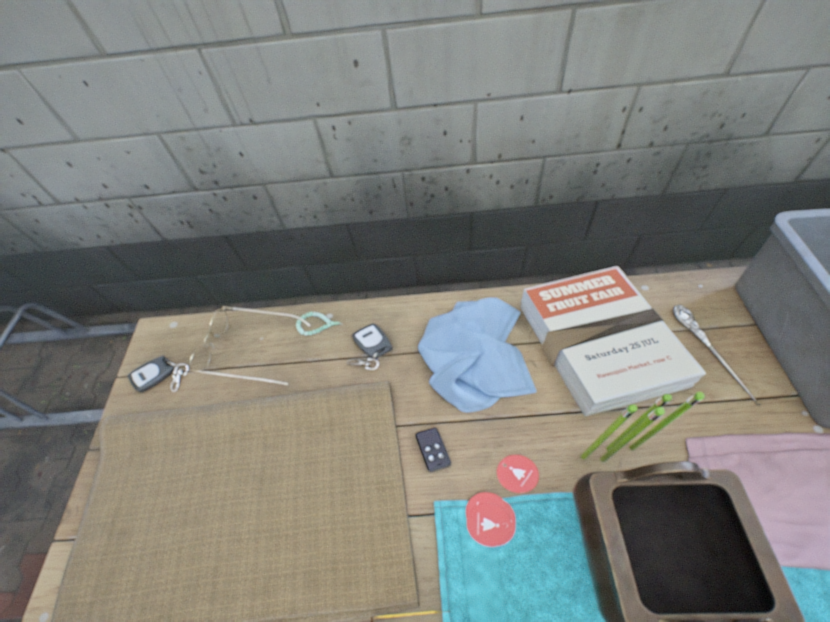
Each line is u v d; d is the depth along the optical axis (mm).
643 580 435
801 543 471
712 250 1663
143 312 1796
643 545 453
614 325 605
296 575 492
